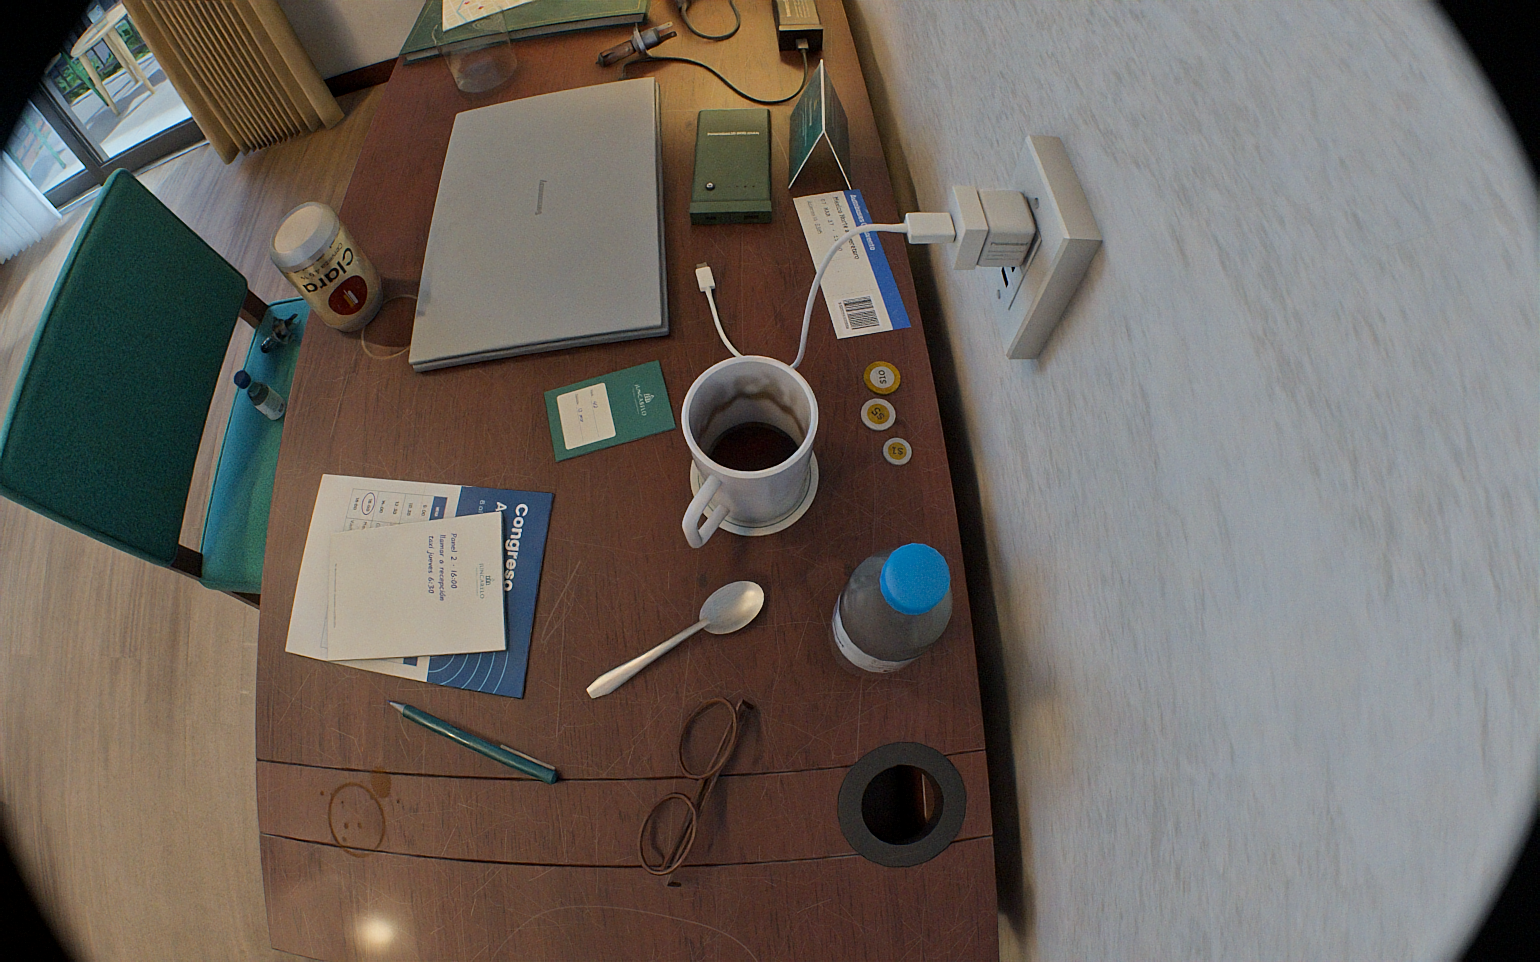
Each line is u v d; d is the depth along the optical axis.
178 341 0.749
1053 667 0.424
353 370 0.570
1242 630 0.227
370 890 0.429
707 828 0.450
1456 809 0.110
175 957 0.980
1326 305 0.168
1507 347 0.098
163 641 1.229
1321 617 0.181
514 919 0.426
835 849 0.444
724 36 0.700
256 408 0.876
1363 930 0.136
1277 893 0.186
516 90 0.686
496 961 0.415
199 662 1.216
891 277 0.587
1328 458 0.176
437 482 0.534
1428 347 0.127
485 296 0.566
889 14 0.650
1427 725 0.128
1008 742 0.513
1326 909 0.157
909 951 0.418
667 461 0.536
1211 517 0.248
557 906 0.431
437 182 0.642
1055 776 0.417
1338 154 0.146
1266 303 0.199
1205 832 0.242
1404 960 0.113
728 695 0.480
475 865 0.439
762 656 0.488
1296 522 0.195
